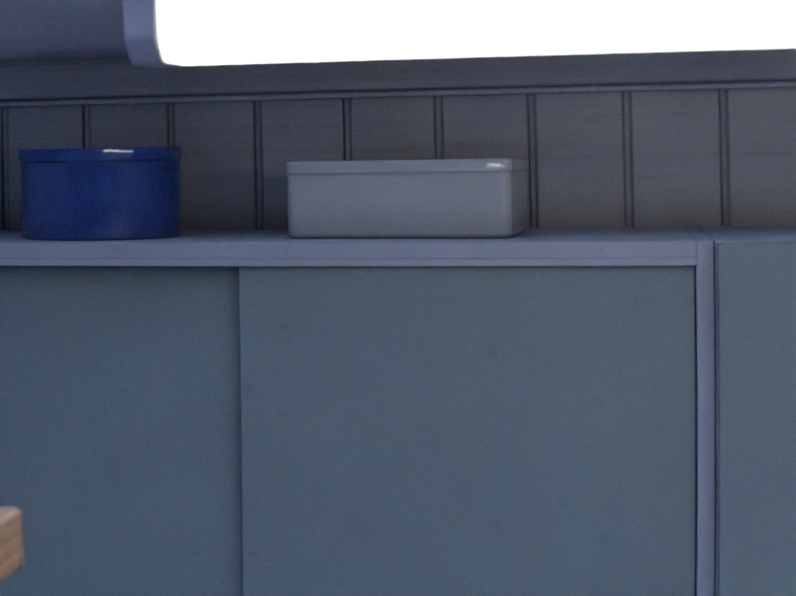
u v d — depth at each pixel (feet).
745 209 6.595
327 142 7.110
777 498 5.504
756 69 6.547
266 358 6.128
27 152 6.666
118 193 6.504
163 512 6.302
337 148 7.097
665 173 6.692
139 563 6.327
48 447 6.442
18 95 7.494
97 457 6.382
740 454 5.544
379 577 5.991
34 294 6.467
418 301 5.965
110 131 7.398
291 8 3.538
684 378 5.684
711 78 6.612
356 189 6.279
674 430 5.691
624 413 5.744
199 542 6.258
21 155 6.726
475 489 5.894
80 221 6.505
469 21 3.429
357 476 6.021
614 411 5.754
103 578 6.369
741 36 3.297
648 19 3.324
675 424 5.691
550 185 6.830
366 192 6.265
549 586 5.810
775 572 5.500
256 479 6.132
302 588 6.074
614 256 5.742
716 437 5.630
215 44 3.608
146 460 6.324
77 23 5.329
